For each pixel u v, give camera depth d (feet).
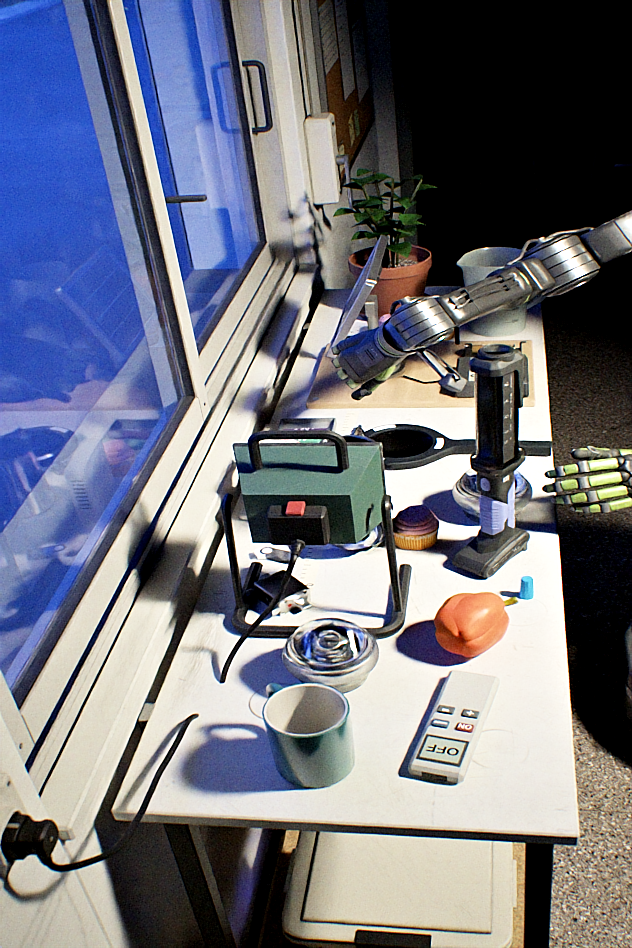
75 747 3.496
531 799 3.346
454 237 16.042
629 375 11.518
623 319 12.845
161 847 4.175
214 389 5.653
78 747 3.495
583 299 13.498
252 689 3.897
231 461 5.094
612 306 13.223
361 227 9.863
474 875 4.692
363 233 6.617
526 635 4.036
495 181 18.498
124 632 4.006
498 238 15.836
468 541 4.610
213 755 3.623
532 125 17.219
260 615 3.940
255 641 4.136
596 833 6.290
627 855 6.137
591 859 6.134
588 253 5.142
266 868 5.945
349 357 5.081
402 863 4.779
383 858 4.811
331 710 3.526
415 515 4.547
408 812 3.341
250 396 5.691
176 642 4.365
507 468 4.113
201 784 3.513
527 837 3.248
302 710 3.554
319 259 7.670
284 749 3.352
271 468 3.884
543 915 3.637
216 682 3.946
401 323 4.620
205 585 4.486
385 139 10.989
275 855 6.017
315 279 7.274
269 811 3.390
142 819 3.456
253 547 4.705
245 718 3.768
